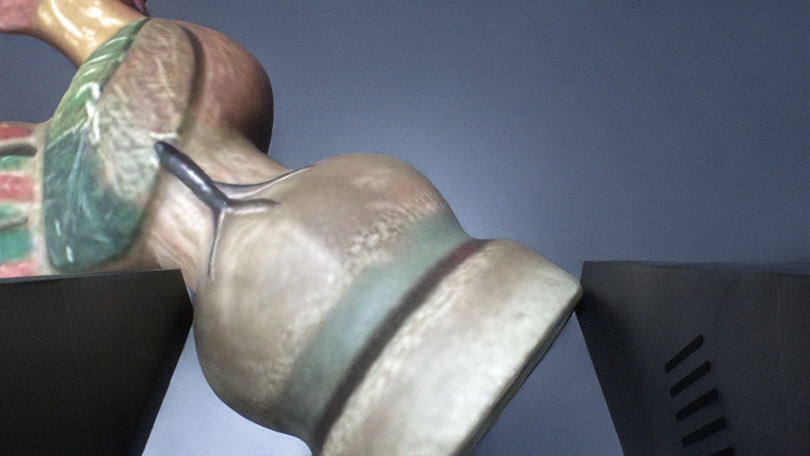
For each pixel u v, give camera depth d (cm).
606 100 27.9
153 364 9.0
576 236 26.2
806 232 25.9
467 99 28.1
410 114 28.0
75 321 6.9
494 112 27.9
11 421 5.7
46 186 12.0
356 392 8.8
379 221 9.7
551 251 26.0
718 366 5.8
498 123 27.7
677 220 26.2
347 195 9.7
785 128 27.2
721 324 5.7
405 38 29.1
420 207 10.3
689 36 28.6
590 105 27.8
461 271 9.2
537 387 24.6
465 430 8.1
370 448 8.5
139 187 11.2
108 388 7.6
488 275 9.1
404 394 8.4
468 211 26.6
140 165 11.2
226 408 24.7
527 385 24.6
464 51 28.8
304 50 29.0
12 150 13.1
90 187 11.4
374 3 29.6
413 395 8.3
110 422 7.6
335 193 9.7
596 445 23.9
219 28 29.5
